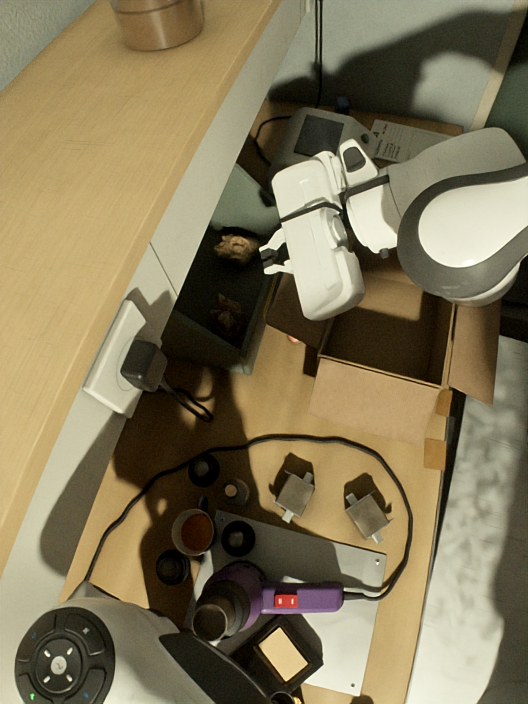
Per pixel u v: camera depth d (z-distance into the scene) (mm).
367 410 593
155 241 362
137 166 359
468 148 367
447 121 992
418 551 575
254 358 710
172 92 408
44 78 448
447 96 932
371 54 892
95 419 325
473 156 364
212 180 461
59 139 388
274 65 591
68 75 445
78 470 313
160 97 406
